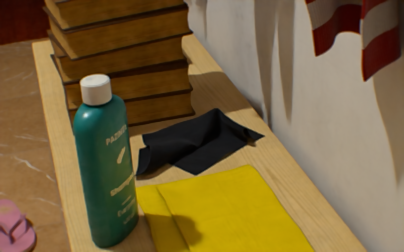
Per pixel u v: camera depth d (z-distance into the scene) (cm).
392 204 79.7
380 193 82.3
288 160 104.0
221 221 90.6
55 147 111.7
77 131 80.3
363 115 83.1
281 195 96.0
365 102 82.0
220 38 139.2
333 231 88.1
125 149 85.4
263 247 85.3
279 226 88.6
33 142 210.7
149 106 117.0
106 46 108.7
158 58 114.8
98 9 107.3
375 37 67.3
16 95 241.6
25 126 220.3
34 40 289.1
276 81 111.5
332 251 84.6
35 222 173.7
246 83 127.6
